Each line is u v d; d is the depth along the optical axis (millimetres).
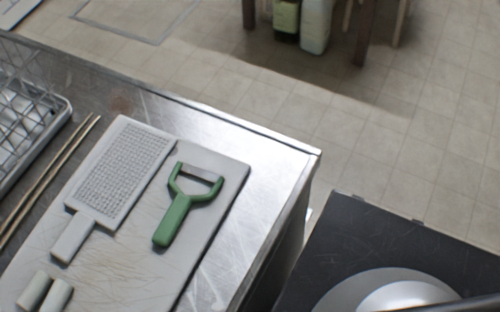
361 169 1544
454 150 1577
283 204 573
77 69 727
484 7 2071
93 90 698
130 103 679
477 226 1399
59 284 480
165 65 1864
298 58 1864
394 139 1613
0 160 619
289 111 1701
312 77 1799
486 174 1513
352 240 544
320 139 1622
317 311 386
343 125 1656
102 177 578
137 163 588
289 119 1679
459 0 2100
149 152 599
